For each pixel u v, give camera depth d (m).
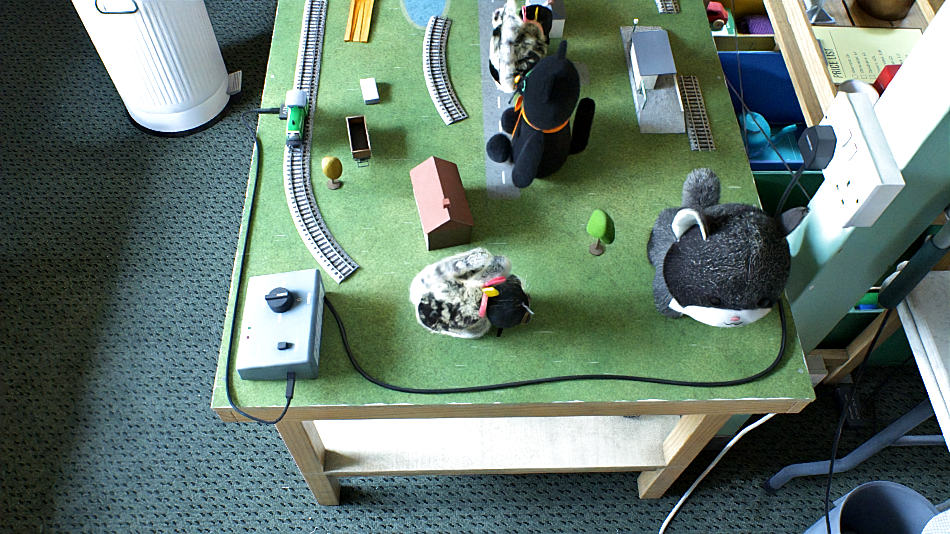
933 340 1.041
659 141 1.246
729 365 1.033
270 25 2.415
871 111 0.921
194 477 1.644
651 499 1.649
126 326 1.833
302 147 1.207
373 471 1.426
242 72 2.300
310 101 1.264
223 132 2.170
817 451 1.719
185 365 1.783
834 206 1.019
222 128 2.178
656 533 1.611
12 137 2.137
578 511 1.631
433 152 1.219
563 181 1.195
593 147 1.235
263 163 1.196
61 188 2.047
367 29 1.361
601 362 1.029
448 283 0.974
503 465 1.438
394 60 1.328
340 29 1.366
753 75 2.075
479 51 1.346
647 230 1.149
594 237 1.139
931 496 1.672
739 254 0.862
